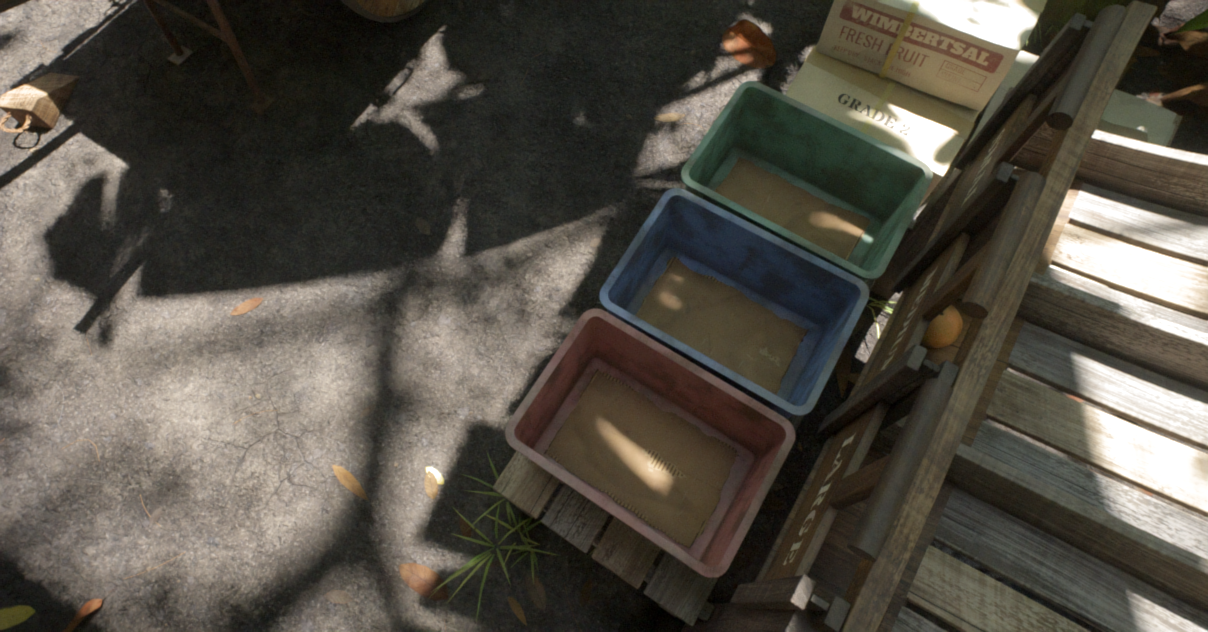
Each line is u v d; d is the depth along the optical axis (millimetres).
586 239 1644
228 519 1412
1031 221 763
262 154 1744
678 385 1121
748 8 1905
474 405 1495
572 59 1846
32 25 1910
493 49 1862
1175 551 730
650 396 1204
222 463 1455
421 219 1667
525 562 1375
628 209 1673
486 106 1792
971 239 892
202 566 1379
